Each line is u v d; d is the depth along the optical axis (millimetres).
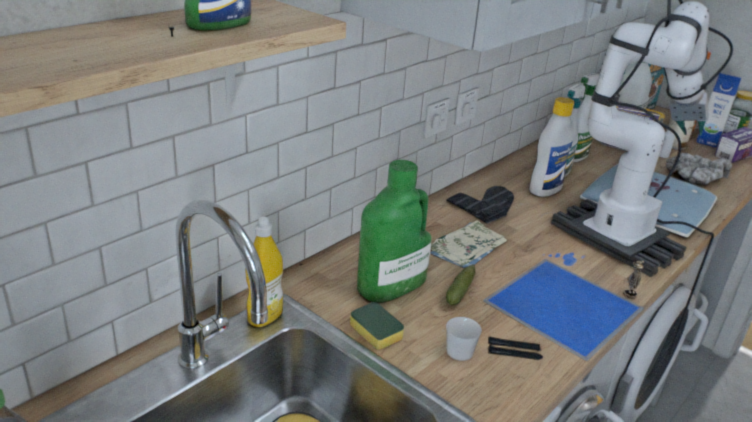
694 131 2378
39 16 899
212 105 1163
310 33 1001
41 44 852
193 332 1168
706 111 1753
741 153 2160
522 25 1198
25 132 939
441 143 1770
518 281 1502
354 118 1463
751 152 2199
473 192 1862
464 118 1786
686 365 2678
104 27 935
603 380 1723
